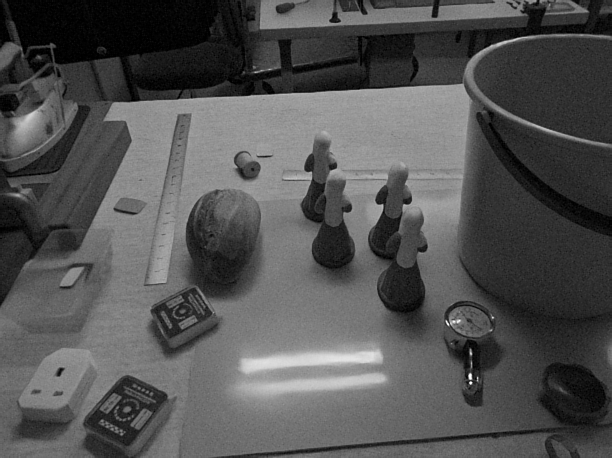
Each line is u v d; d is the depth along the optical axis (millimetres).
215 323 569
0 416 495
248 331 565
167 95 3104
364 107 1001
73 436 477
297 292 610
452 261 646
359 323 570
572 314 555
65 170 760
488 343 546
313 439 466
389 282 578
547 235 487
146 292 620
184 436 471
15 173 842
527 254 517
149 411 476
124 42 1272
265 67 2674
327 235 627
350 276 629
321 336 557
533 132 423
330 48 2874
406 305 578
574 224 464
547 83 621
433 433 468
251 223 619
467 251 606
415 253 551
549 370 497
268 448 460
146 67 2131
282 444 463
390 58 1908
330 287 615
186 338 553
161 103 1034
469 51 3437
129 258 669
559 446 461
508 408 486
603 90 609
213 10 1515
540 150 436
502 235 527
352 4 1934
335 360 532
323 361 532
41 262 667
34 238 628
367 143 890
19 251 696
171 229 712
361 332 560
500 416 480
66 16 1190
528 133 427
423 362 528
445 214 722
